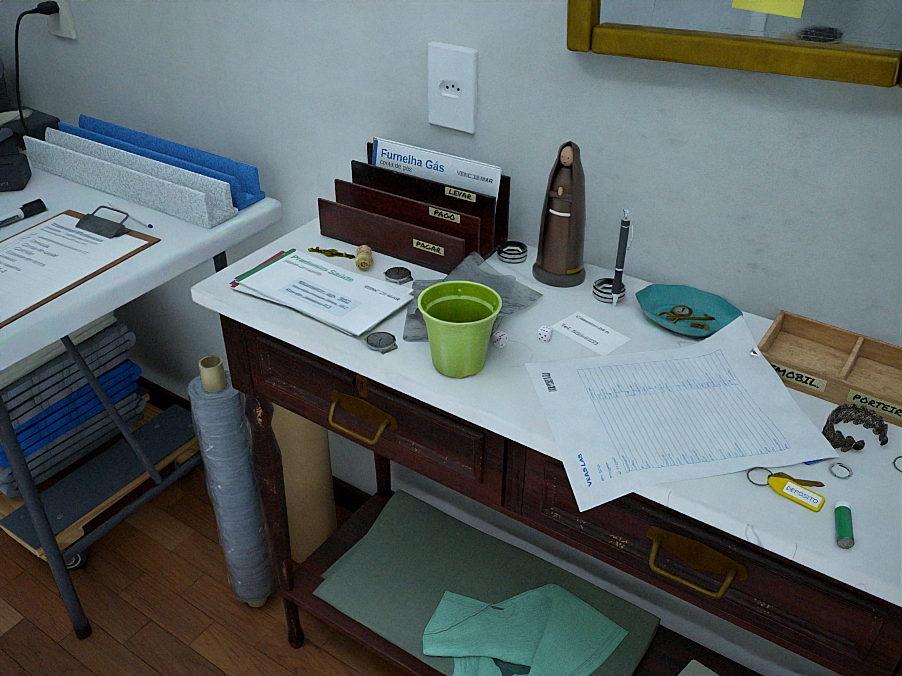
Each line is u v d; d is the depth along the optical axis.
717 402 0.927
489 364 0.987
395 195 1.199
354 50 1.280
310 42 1.323
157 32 1.518
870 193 0.952
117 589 1.697
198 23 1.446
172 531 1.829
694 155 1.051
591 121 1.110
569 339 1.031
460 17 1.148
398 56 1.239
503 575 1.482
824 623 0.815
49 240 1.365
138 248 1.344
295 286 1.111
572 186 1.068
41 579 1.716
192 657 1.567
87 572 1.732
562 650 1.356
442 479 1.062
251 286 1.111
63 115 1.822
